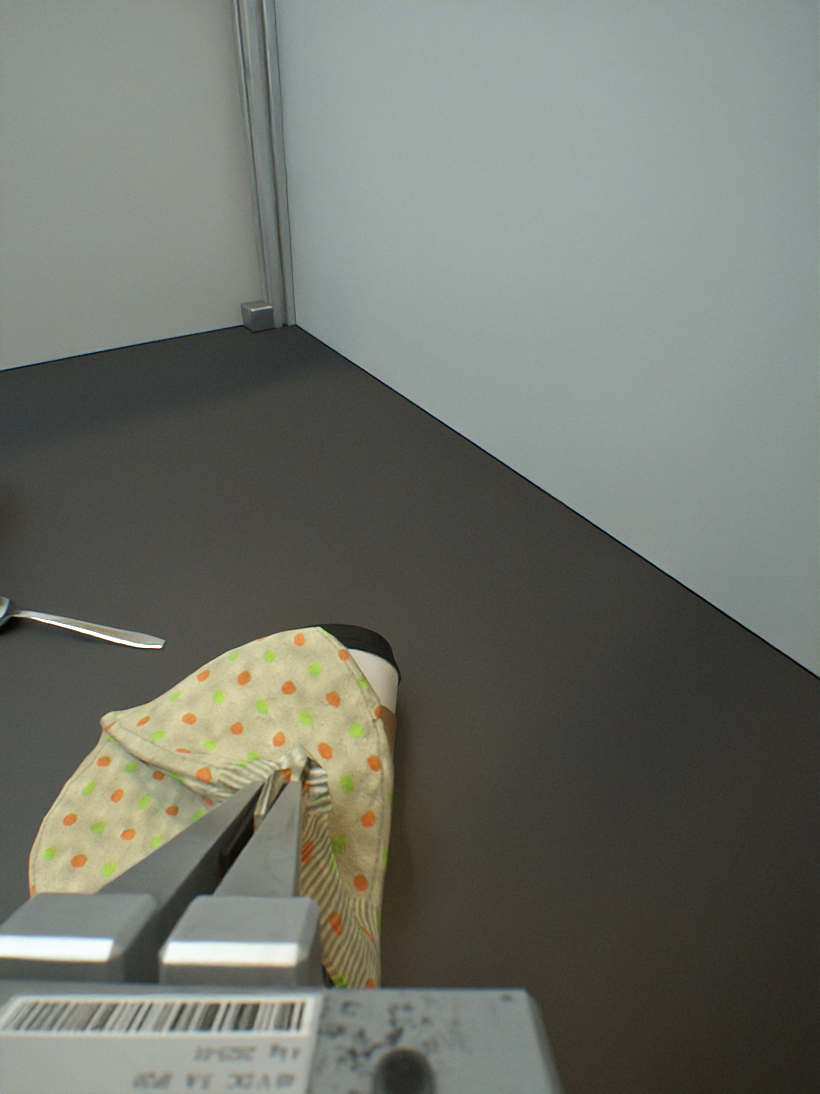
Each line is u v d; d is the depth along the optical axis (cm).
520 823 21.5
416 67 32.6
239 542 32.3
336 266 48.9
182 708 17.5
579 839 21.2
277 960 6.1
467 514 36.6
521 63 27.3
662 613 31.2
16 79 35.5
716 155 22.4
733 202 22.6
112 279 47.3
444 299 39.5
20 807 20.1
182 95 42.2
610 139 25.5
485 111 30.2
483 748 23.8
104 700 23.7
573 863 20.5
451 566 32.5
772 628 29.6
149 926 7.0
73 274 45.0
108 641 26.1
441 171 34.6
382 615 29.1
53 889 17.7
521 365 36.2
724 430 27.2
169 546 31.5
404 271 41.7
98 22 36.3
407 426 45.0
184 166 45.5
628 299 28.3
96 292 47.1
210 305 54.8
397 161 37.3
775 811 22.7
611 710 25.9
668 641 29.6
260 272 55.7
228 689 18.0
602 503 35.7
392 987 17.1
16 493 33.8
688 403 28.1
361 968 11.9
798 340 22.9
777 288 22.7
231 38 41.9
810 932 19.3
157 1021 5.0
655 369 28.7
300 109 43.3
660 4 21.6
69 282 45.2
